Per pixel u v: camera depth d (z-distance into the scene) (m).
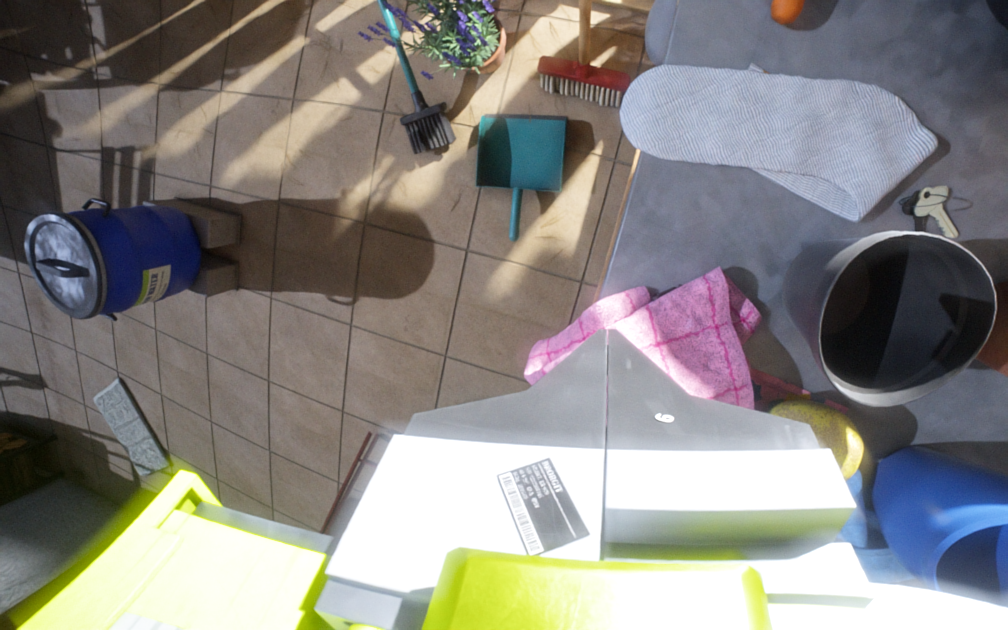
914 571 0.267
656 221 0.325
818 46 0.264
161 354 1.635
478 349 1.306
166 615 0.058
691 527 0.058
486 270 1.237
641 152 0.315
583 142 1.094
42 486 2.062
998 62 0.245
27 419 2.048
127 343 1.677
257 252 1.385
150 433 1.787
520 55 1.064
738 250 0.317
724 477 0.060
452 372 1.344
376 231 1.274
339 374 1.438
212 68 1.243
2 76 1.434
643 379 0.092
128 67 1.309
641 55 1.006
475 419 0.081
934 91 0.255
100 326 1.697
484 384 1.333
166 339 1.603
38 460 2.139
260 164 1.298
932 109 0.258
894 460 0.314
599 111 1.065
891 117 0.261
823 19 0.258
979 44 0.245
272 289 1.412
